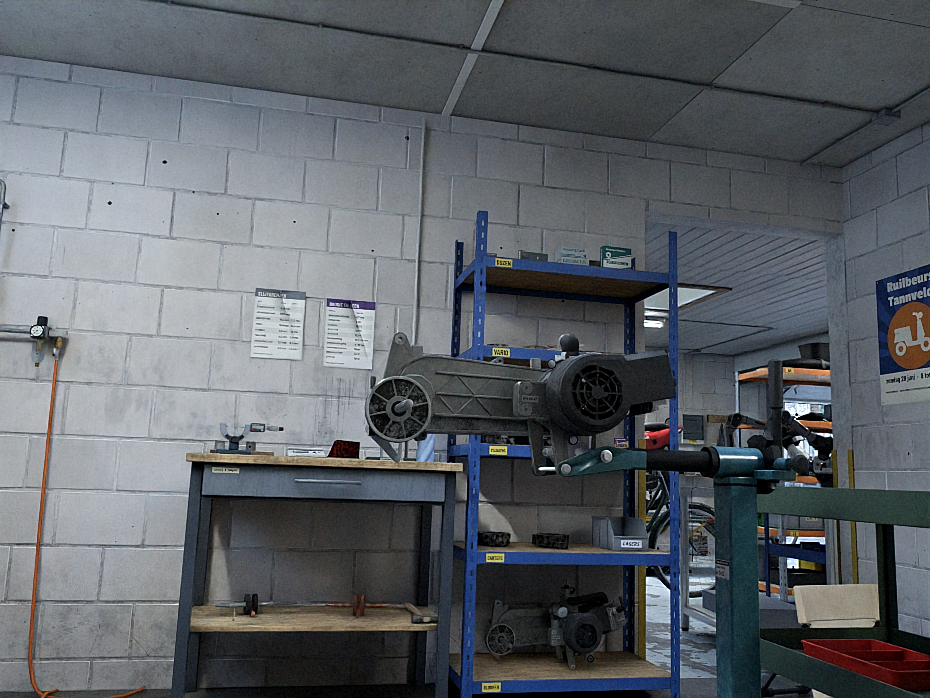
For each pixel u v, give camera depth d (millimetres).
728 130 3723
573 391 1332
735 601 1466
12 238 3179
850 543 3858
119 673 3035
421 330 3496
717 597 1511
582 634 3122
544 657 3299
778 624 3941
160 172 3346
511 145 3723
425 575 3284
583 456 1390
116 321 3220
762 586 6025
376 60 3204
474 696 3115
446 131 3666
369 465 2806
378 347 3442
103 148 3309
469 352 3158
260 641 3163
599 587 3503
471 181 3651
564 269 3202
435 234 3575
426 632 3252
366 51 3138
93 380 3168
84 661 3017
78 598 3042
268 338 3339
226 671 3119
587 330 3671
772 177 4017
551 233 3702
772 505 1758
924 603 3394
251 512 3227
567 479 3543
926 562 3399
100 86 3349
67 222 3235
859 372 3880
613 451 1403
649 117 3618
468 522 2961
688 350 9949
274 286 3382
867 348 3838
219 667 3116
